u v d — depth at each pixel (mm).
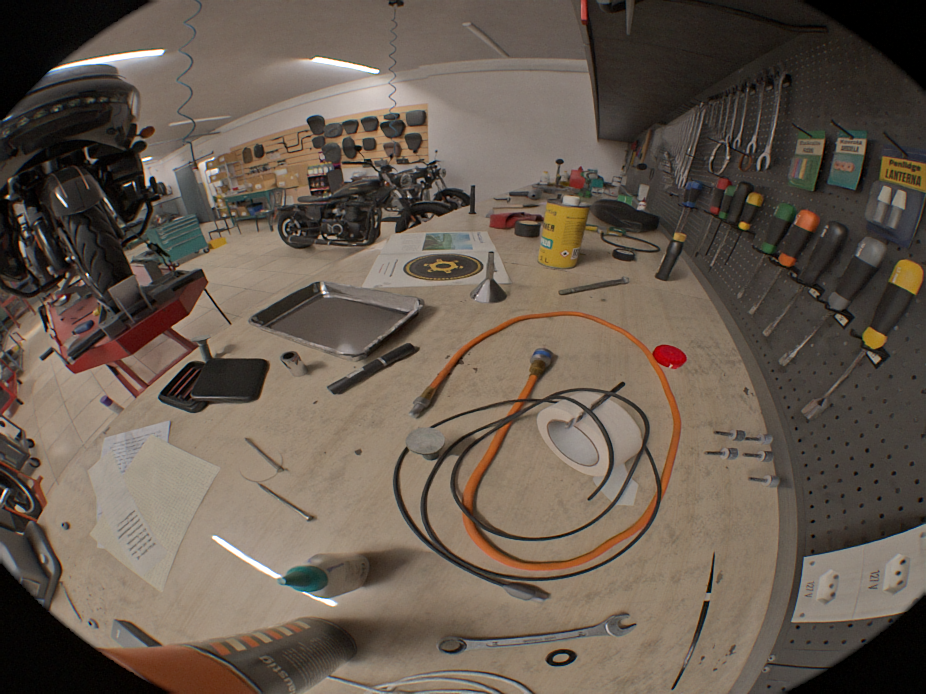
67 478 142
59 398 991
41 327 1812
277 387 342
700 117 525
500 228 917
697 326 479
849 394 164
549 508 229
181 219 2717
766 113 247
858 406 147
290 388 342
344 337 429
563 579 167
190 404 285
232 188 4505
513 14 877
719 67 271
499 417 319
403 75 2545
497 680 74
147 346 1584
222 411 300
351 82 2664
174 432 261
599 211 1019
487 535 207
